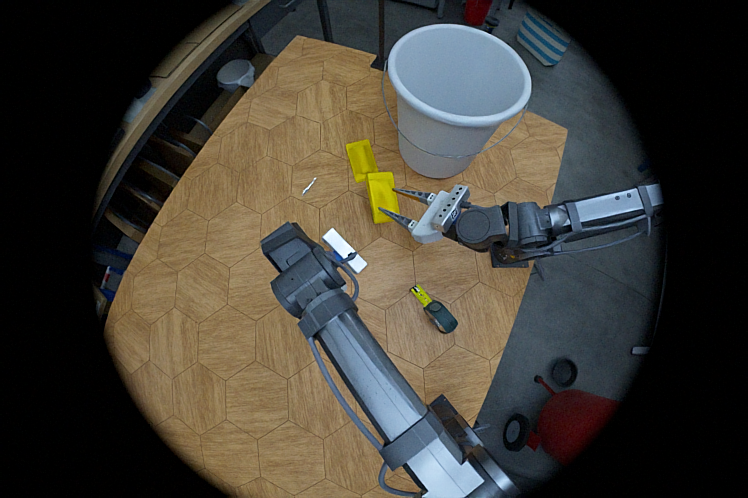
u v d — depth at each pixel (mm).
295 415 564
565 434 850
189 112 1511
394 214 551
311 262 279
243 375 587
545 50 1747
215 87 1599
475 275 641
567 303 1374
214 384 581
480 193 698
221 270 653
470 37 515
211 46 752
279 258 330
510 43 1912
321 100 788
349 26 1968
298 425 558
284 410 567
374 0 2077
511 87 513
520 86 476
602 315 1350
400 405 215
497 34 1942
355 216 686
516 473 1150
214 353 600
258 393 576
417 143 577
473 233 389
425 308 597
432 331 609
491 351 595
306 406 569
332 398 574
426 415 209
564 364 1289
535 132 750
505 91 538
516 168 717
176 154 1111
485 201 692
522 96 449
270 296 635
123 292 640
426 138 539
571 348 1311
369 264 652
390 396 220
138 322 618
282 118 773
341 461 537
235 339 609
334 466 534
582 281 1404
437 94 679
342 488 520
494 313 617
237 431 553
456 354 595
